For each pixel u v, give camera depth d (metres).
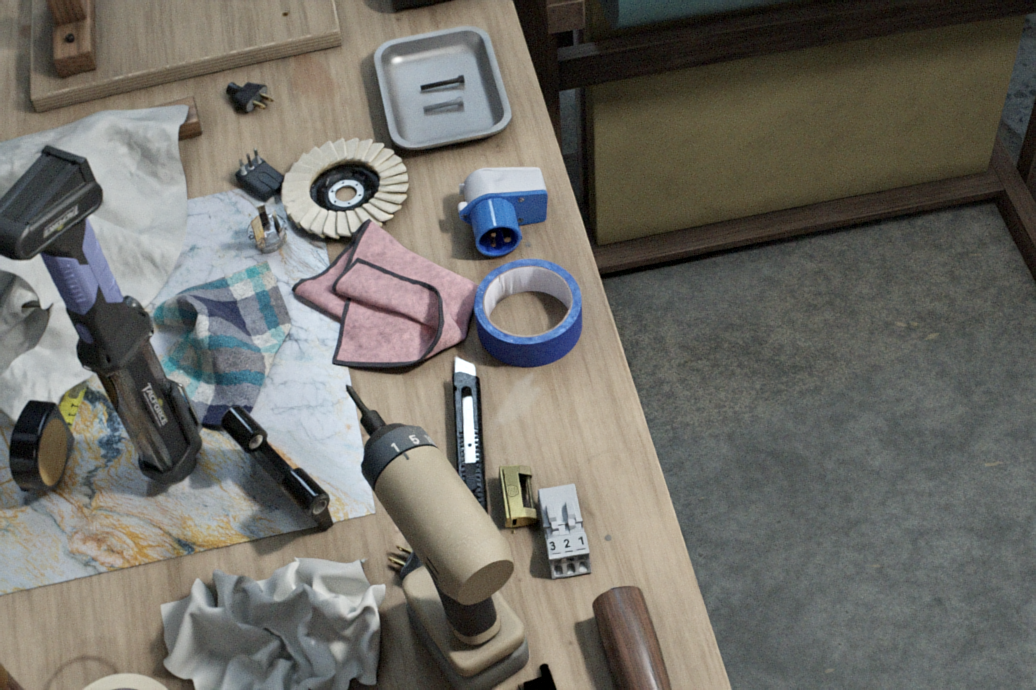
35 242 0.991
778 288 2.475
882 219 2.562
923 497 2.263
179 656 1.171
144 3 1.587
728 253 2.514
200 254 1.419
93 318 1.095
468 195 1.417
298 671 1.179
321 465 1.292
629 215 2.396
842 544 2.217
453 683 1.165
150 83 1.542
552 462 1.300
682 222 2.446
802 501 2.256
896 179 2.500
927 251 2.526
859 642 2.131
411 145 1.471
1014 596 2.173
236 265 1.412
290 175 1.455
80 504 1.265
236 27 1.564
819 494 2.263
